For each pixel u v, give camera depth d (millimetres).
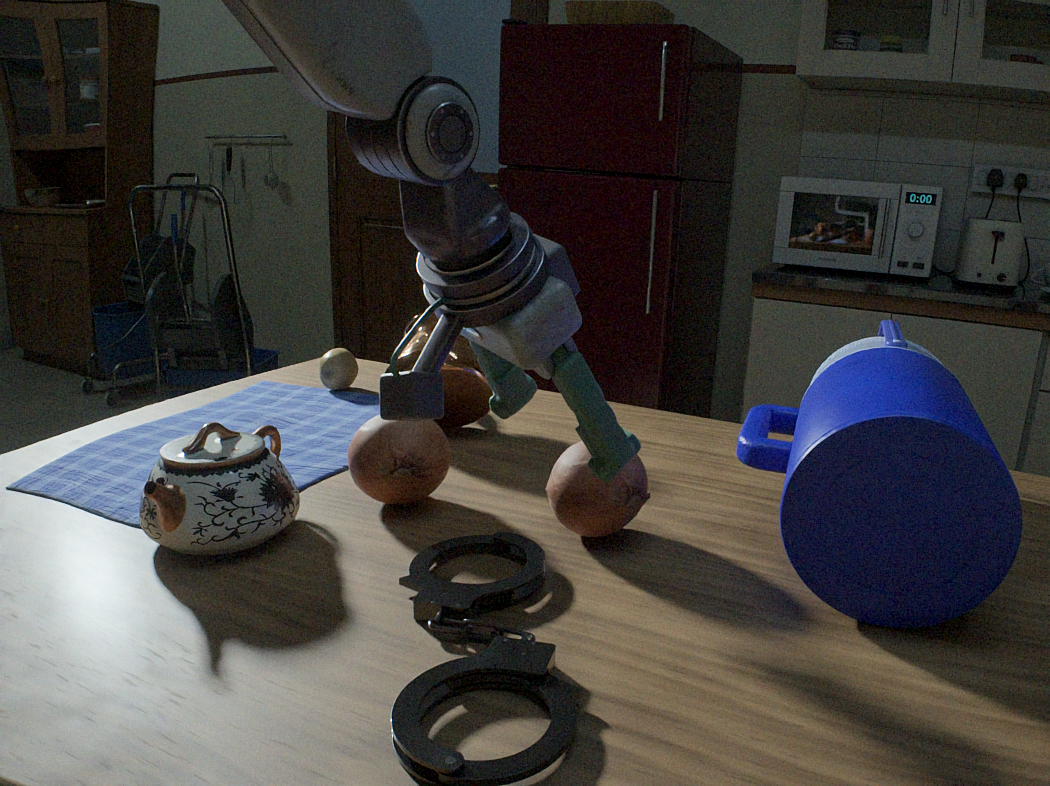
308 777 333
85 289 3524
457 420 788
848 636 477
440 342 407
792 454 518
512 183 2333
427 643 440
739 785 352
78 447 671
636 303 2289
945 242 2557
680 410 2561
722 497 671
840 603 490
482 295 405
